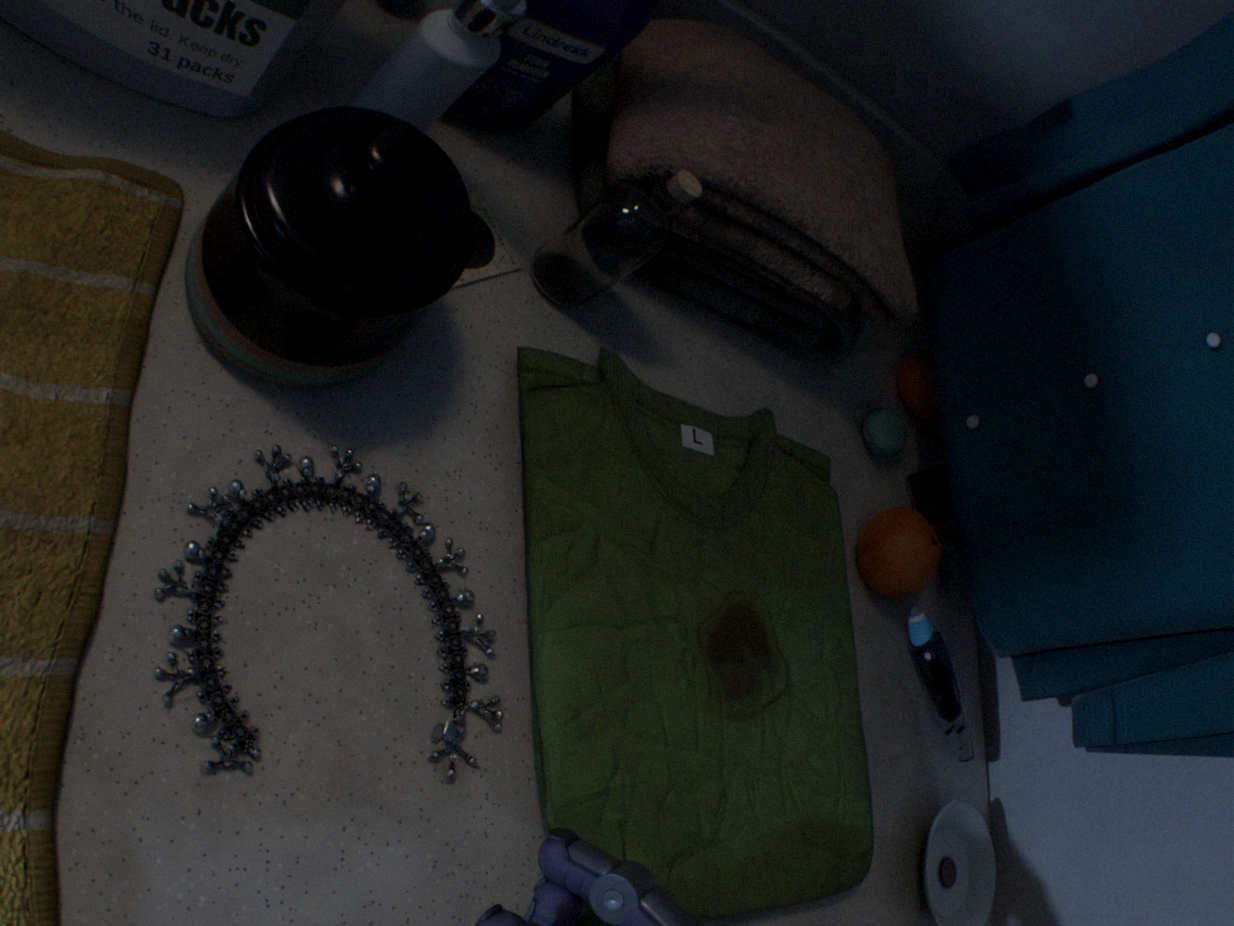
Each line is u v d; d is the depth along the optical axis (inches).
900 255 19.87
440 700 14.37
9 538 9.57
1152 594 18.62
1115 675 20.35
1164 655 19.39
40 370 9.95
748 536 19.75
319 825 12.64
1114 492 19.61
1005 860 25.74
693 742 17.51
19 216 9.32
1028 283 21.49
